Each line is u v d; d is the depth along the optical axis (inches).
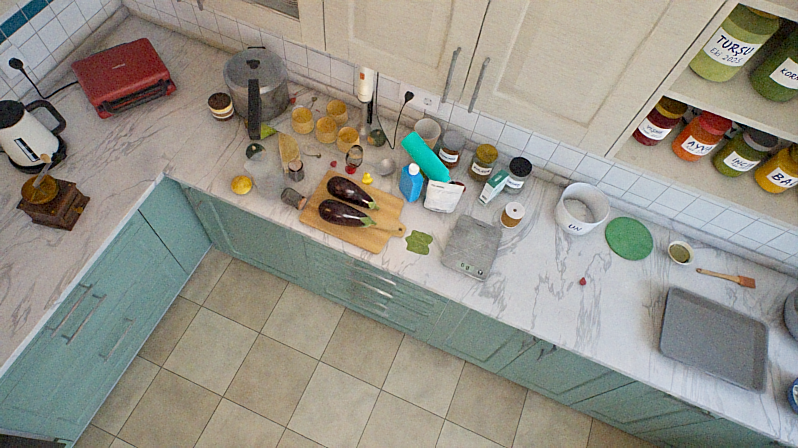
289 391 91.41
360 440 88.49
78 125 73.04
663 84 40.85
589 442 91.56
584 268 68.82
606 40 39.77
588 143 49.36
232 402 89.70
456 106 70.72
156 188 73.57
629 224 72.44
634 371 62.50
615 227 71.99
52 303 60.46
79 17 76.11
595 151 49.85
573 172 72.08
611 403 78.40
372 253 67.21
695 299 66.76
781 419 61.18
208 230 89.39
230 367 92.55
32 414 67.31
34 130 65.07
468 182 74.03
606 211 69.27
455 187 65.09
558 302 66.08
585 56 41.69
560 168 72.49
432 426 90.60
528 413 93.10
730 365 63.80
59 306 64.06
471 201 72.49
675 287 66.62
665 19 36.52
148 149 72.08
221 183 70.41
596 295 67.03
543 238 70.55
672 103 46.84
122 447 84.85
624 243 70.83
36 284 61.40
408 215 70.48
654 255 70.75
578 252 69.94
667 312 64.79
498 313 64.64
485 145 71.07
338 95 78.63
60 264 62.86
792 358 65.09
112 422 86.54
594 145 49.25
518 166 69.78
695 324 66.10
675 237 72.48
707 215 68.35
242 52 73.09
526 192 74.05
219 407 89.12
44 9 70.29
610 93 43.76
